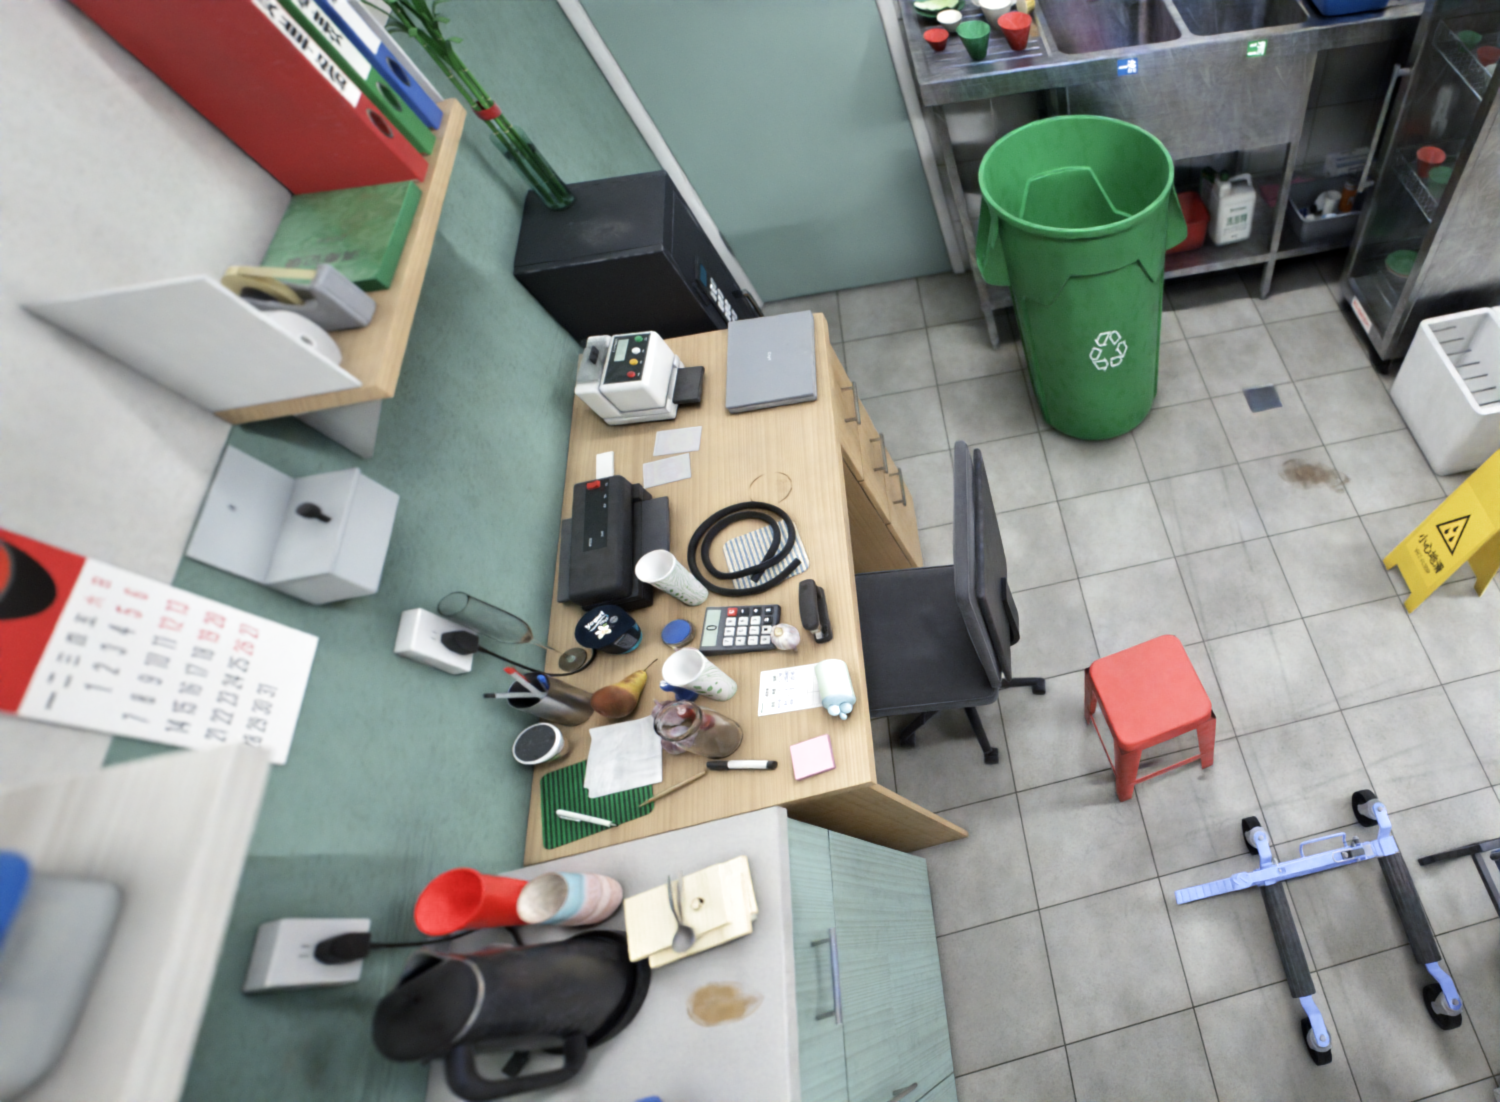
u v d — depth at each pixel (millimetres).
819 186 2312
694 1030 842
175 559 708
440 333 1120
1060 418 2284
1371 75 2438
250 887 702
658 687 1144
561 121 1636
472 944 883
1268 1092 1547
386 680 892
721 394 1423
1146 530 2195
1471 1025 1603
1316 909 1711
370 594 899
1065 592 2098
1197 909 1711
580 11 1782
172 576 702
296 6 821
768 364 1427
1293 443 2347
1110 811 1815
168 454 724
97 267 704
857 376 2481
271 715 753
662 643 1179
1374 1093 1546
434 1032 644
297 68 820
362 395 796
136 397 709
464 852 940
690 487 1321
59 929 413
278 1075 687
